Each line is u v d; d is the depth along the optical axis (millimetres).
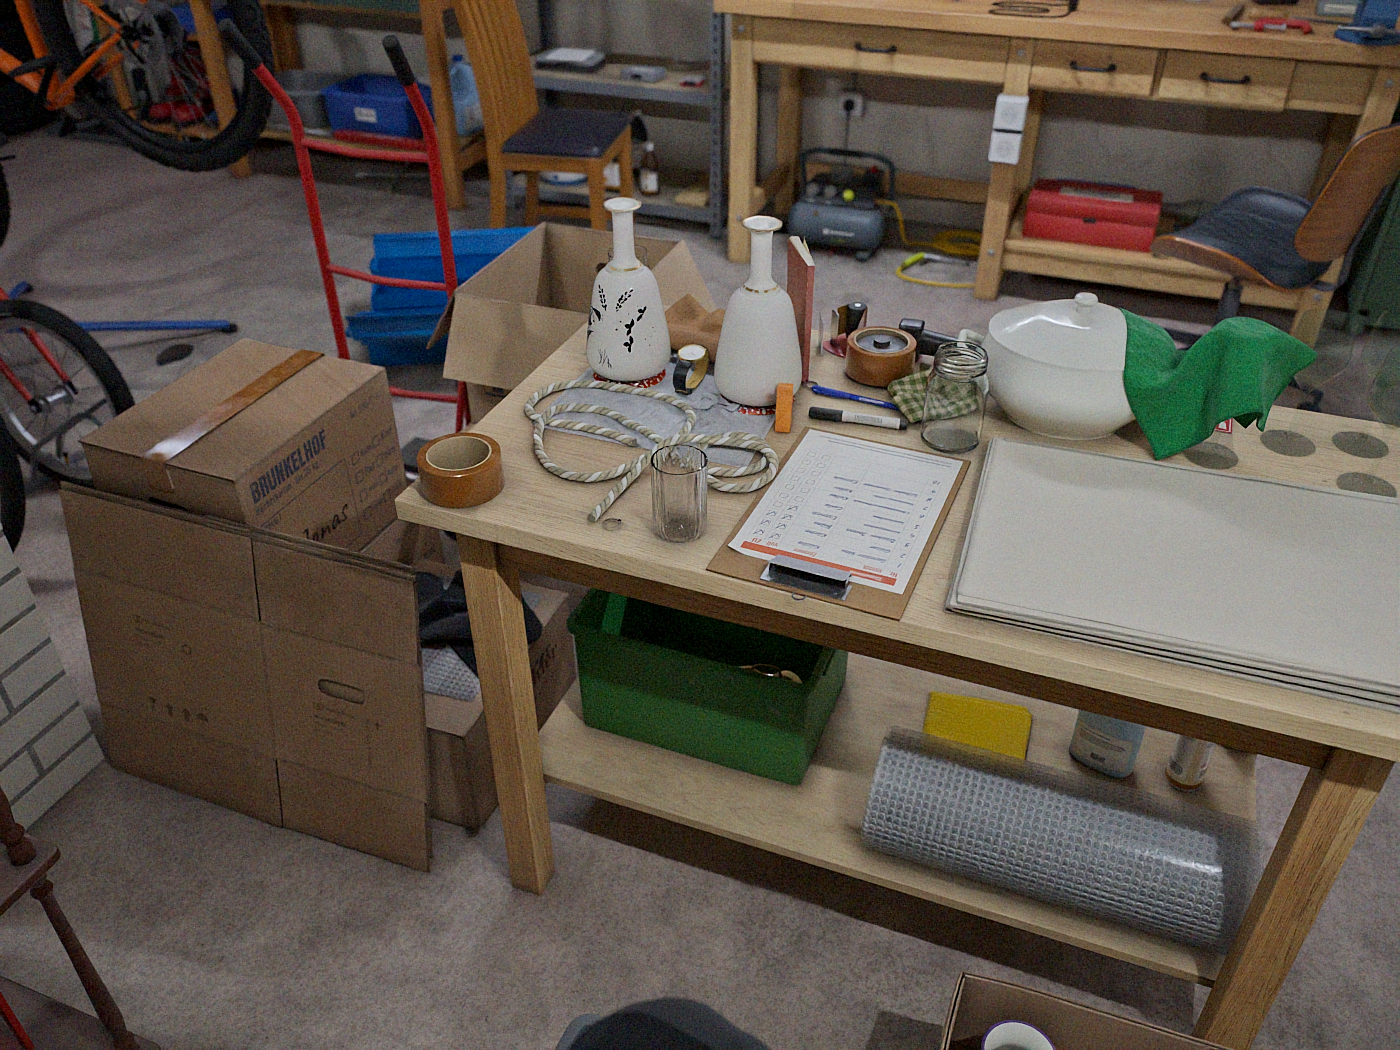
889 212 4403
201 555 1819
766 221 1494
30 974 1780
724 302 3788
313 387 1992
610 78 4117
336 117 4570
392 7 4120
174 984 1765
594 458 1500
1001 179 3561
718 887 1907
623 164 4031
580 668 1801
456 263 3628
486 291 2334
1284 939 1341
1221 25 3175
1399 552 1285
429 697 1938
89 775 2113
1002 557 1280
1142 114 3889
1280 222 3048
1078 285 3890
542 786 1799
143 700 2012
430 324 3177
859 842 1684
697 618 2033
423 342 3397
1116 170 4018
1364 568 1261
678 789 1768
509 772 1731
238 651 1874
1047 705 1914
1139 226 3768
